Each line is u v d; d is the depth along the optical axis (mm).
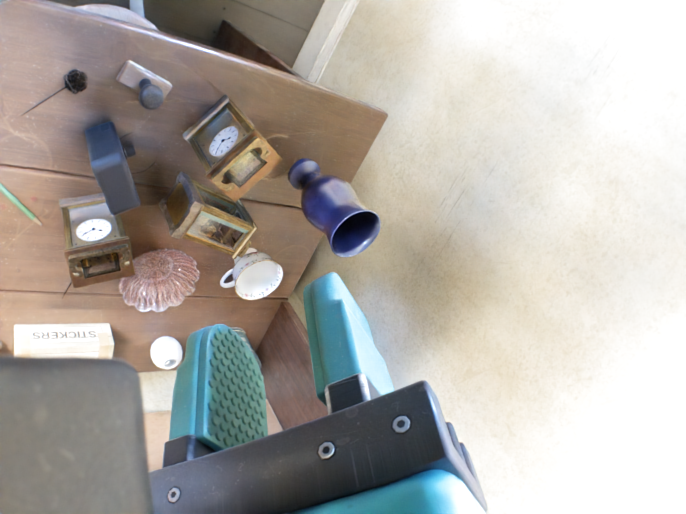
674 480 588
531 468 780
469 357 904
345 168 787
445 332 953
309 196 660
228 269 800
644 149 665
